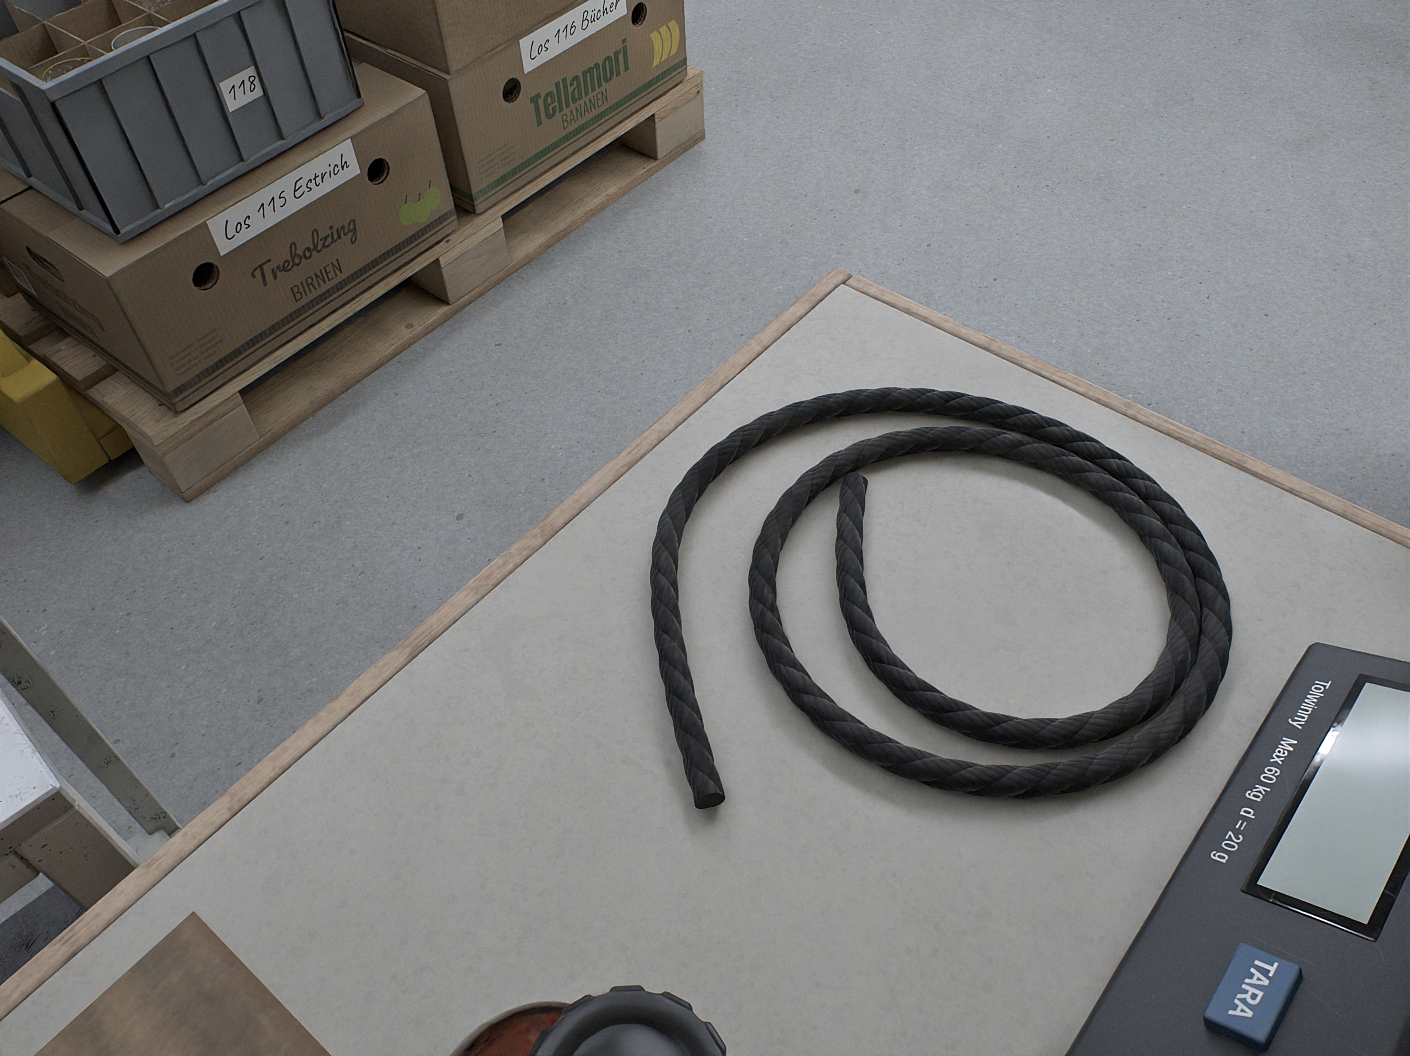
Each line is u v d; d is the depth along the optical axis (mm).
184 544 1670
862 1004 382
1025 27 2527
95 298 1526
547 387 1854
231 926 406
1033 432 535
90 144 1386
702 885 410
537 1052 173
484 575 501
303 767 445
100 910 411
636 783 436
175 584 1624
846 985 386
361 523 1684
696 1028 175
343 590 1608
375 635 1557
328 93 1612
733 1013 382
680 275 2023
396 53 1771
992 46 2481
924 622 478
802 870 412
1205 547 483
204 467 1711
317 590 1609
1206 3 2568
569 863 417
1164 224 2069
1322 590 482
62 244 1488
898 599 486
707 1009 383
